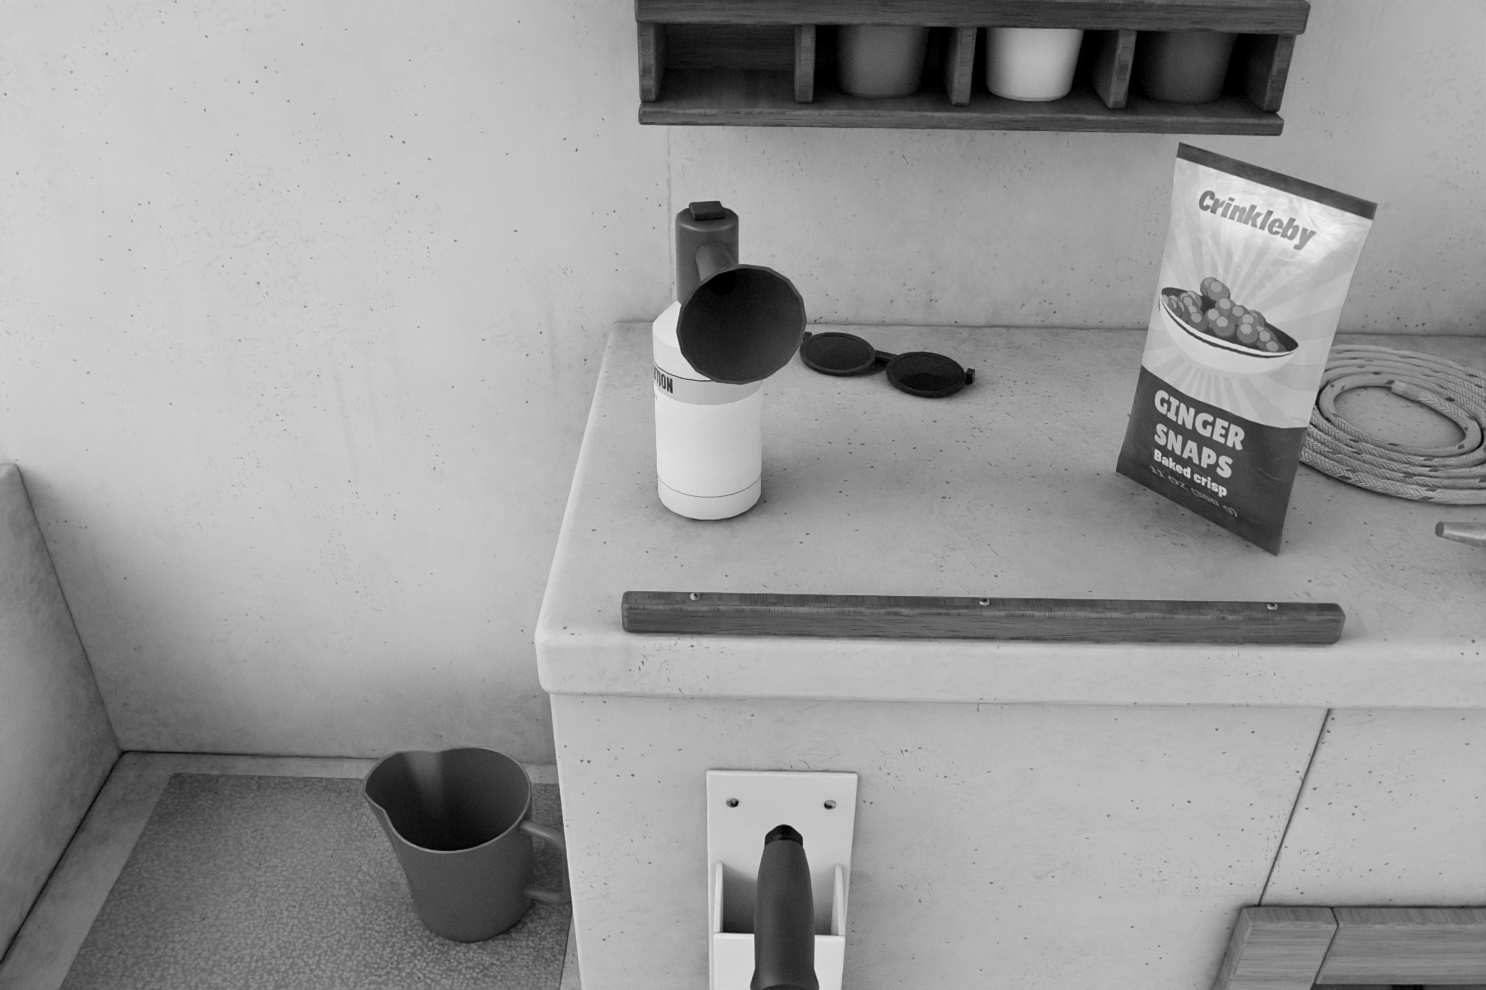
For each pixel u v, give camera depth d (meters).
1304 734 0.743
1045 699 0.706
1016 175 0.950
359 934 1.114
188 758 1.294
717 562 0.744
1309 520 0.783
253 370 1.058
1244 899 0.826
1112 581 0.730
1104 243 0.978
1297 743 0.748
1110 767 0.761
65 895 1.146
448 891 1.061
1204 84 0.825
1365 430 0.876
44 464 1.115
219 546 1.160
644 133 0.940
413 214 0.979
